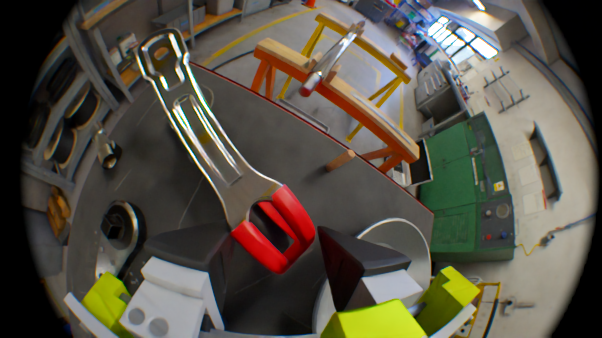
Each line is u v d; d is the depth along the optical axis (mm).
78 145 357
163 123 112
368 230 116
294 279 123
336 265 71
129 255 62
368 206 172
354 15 3107
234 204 72
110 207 61
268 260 75
